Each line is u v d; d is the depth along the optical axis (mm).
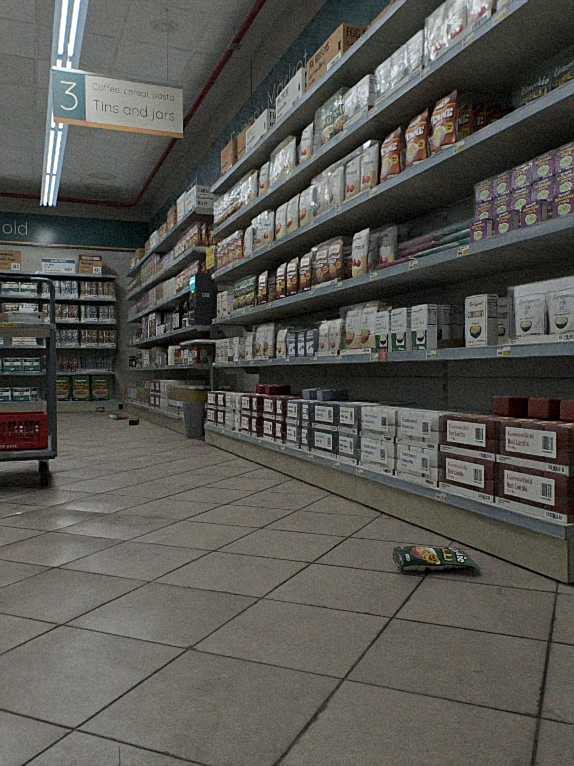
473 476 2116
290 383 4782
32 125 7130
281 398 3754
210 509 2747
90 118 4690
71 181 9208
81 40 4620
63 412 9594
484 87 2523
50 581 1811
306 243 3827
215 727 1062
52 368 3215
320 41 4334
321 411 3220
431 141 2595
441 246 2389
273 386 4145
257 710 1114
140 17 4978
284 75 4938
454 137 2353
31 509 2770
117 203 9948
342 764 962
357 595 1682
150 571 1895
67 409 9592
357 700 1147
